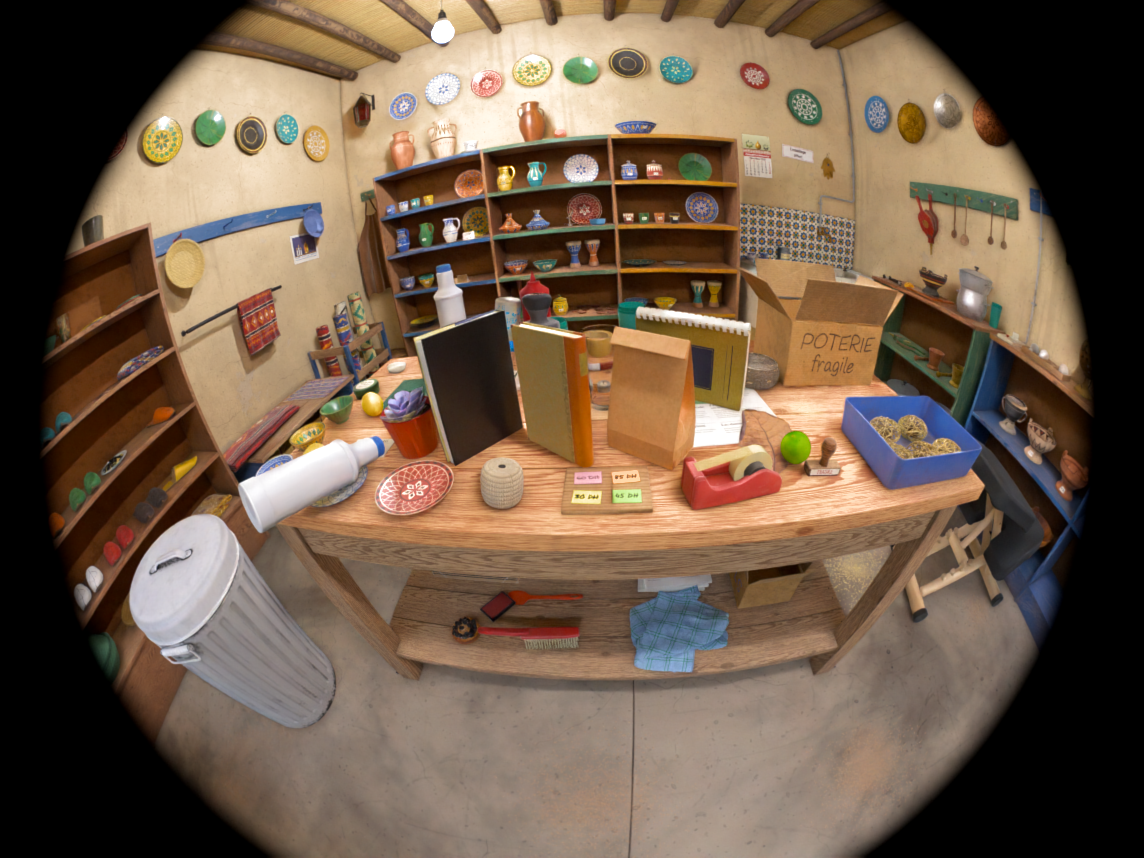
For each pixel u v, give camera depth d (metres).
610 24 1.770
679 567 0.585
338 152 2.315
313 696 0.827
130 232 0.633
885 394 0.736
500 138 2.372
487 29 1.825
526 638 0.935
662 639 0.913
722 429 0.684
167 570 0.542
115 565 0.618
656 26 1.738
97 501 0.671
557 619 1.040
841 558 1.249
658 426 0.585
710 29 1.678
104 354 0.733
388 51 1.742
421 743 0.825
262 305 1.763
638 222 2.577
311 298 2.348
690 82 1.993
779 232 2.531
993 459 0.726
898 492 0.466
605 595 1.100
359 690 0.965
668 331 0.751
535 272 2.711
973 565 0.785
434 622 1.039
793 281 0.896
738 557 0.566
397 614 1.060
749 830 0.492
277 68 1.271
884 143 1.591
